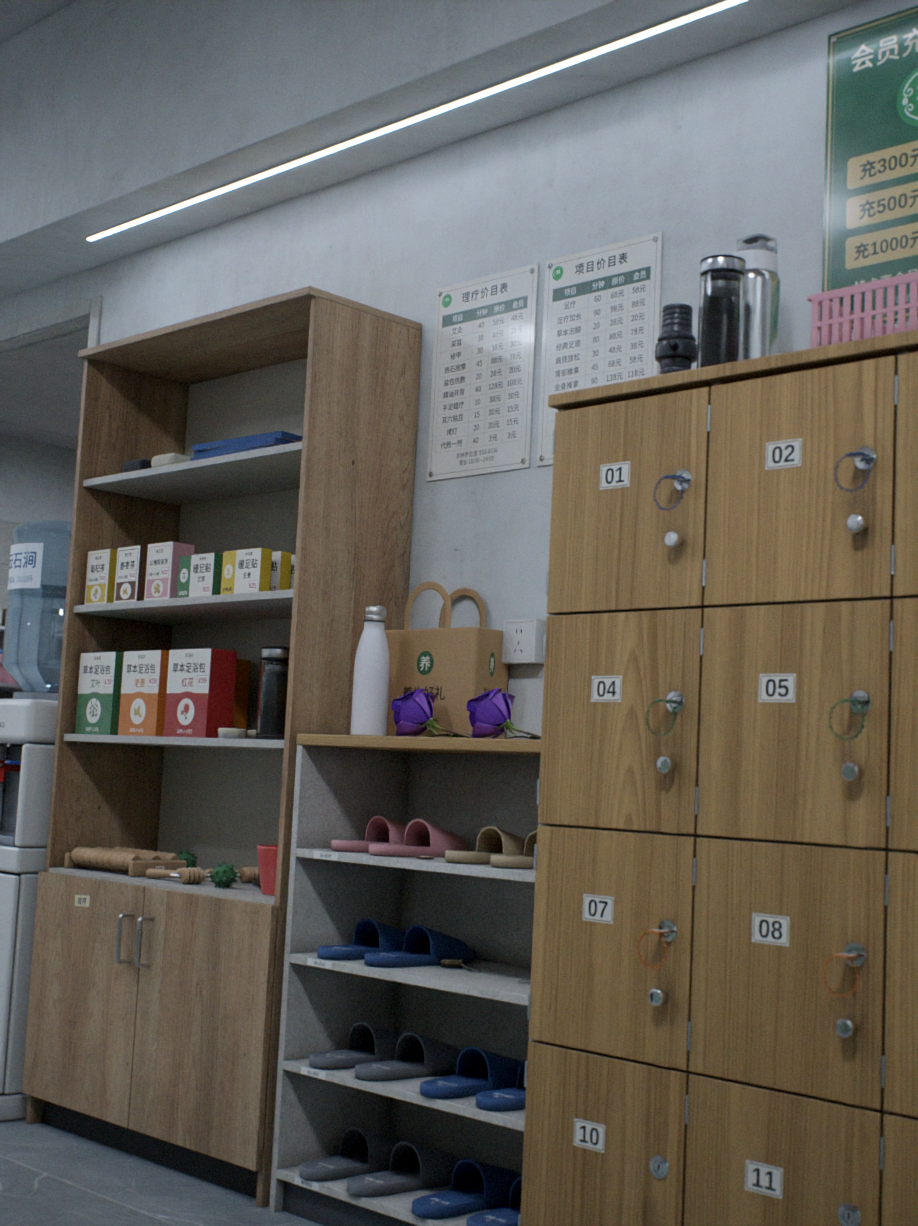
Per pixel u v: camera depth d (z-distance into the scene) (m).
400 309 3.435
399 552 3.294
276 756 3.544
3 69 4.277
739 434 2.328
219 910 3.122
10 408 8.023
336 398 3.184
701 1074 2.270
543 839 2.505
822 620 2.194
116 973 3.343
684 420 2.402
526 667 3.059
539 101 3.145
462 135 3.331
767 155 2.794
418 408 3.359
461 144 3.357
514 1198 2.710
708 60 2.912
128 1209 2.912
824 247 2.683
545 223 3.157
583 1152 2.380
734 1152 2.197
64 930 3.500
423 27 3.074
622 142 3.037
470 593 3.171
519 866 2.671
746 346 2.556
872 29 2.665
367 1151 3.061
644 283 2.953
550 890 2.483
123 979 3.323
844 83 2.692
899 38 2.626
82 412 3.726
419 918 3.169
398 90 3.127
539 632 3.016
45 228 4.046
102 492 3.750
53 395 7.688
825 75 2.726
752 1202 2.168
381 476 3.265
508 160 3.252
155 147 3.701
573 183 3.116
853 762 2.110
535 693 3.035
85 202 3.896
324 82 3.275
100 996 3.375
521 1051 2.943
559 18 2.816
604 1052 2.373
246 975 3.041
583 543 2.516
